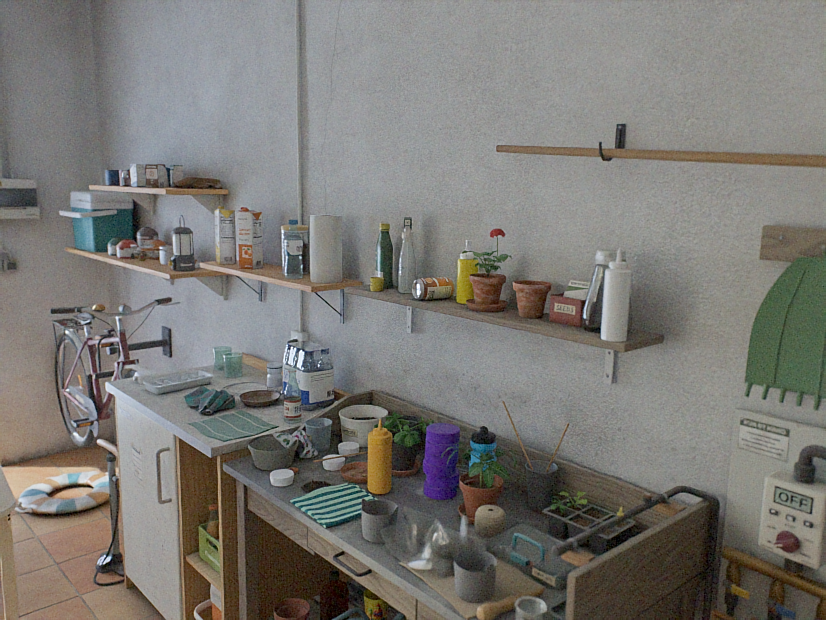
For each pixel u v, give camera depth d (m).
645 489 1.787
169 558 2.635
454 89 2.130
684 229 1.638
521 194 1.982
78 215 3.838
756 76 1.486
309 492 1.998
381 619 2.270
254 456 2.151
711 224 1.590
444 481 1.964
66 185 4.336
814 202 1.430
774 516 1.462
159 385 2.789
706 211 1.595
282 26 2.781
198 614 2.627
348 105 2.526
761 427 1.532
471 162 2.110
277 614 2.260
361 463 2.167
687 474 1.698
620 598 1.407
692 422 1.674
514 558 1.608
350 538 1.753
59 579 3.131
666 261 1.678
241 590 2.268
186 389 2.815
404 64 2.283
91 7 4.272
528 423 2.050
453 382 2.266
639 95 1.685
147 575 2.831
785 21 1.435
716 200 1.576
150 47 3.721
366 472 2.136
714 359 1.618
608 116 1.753
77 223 4.049
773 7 1.449
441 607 1.487
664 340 1.704
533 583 1.567
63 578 3.139
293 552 2.483
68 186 4.344
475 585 1.482
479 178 2.093
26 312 4.296
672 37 1.610
